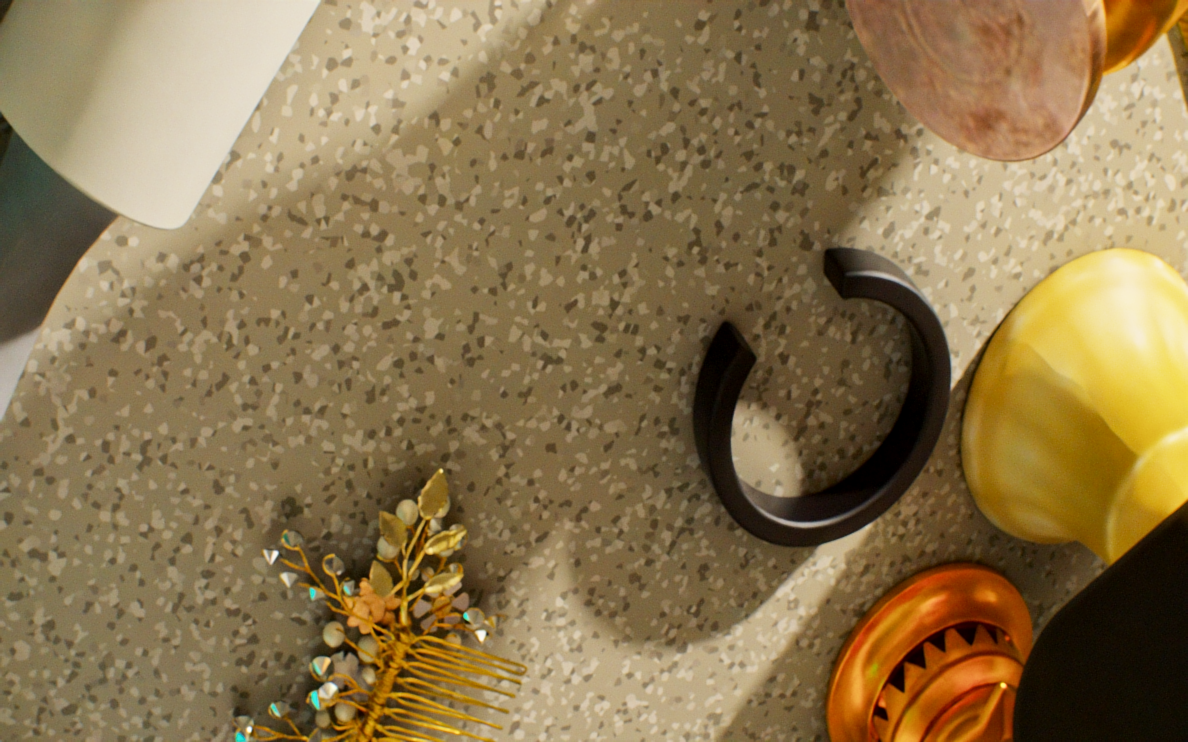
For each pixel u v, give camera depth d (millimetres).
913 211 482
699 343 480
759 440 499
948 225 488
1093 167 495
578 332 467
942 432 518
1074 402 495
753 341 485
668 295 470
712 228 466
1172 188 507
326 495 465
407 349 454
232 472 453
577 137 443
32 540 444
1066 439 495
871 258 478
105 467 442
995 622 540
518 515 485
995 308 505
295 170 424
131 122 353
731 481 485
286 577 464
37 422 431
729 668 532
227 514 458
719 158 458
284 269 434
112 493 445
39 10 353
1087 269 503
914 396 503
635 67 440
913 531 531
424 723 506
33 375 426
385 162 430
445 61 424
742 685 536
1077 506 494
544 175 445
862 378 501
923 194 481
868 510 504
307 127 421
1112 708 88
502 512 483
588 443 482
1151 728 85
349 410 456
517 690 511
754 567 518
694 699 533
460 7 420
